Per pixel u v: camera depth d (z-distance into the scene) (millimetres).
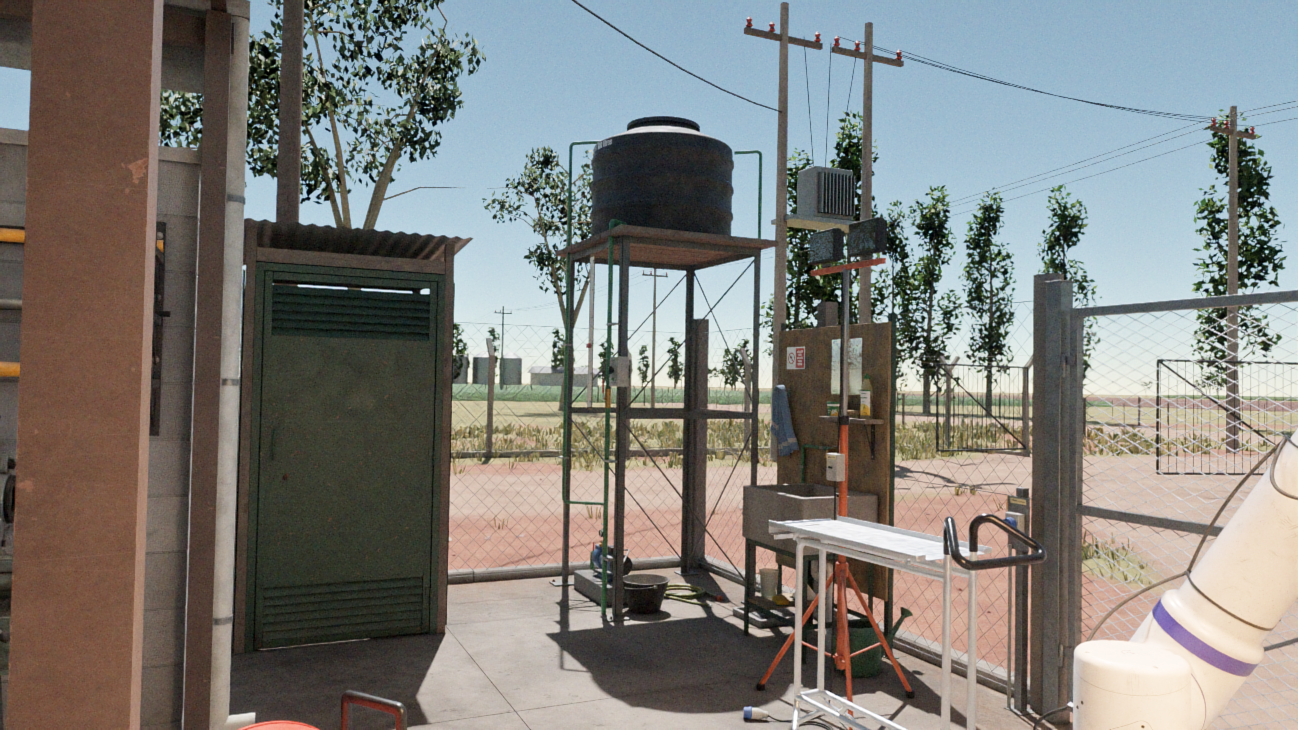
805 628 4596
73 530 679
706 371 7021
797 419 5525
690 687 4199
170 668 3142
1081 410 3799
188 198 3187
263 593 4642
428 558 5002
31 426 669
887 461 4748
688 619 5422
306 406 4741
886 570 4735
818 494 5233
